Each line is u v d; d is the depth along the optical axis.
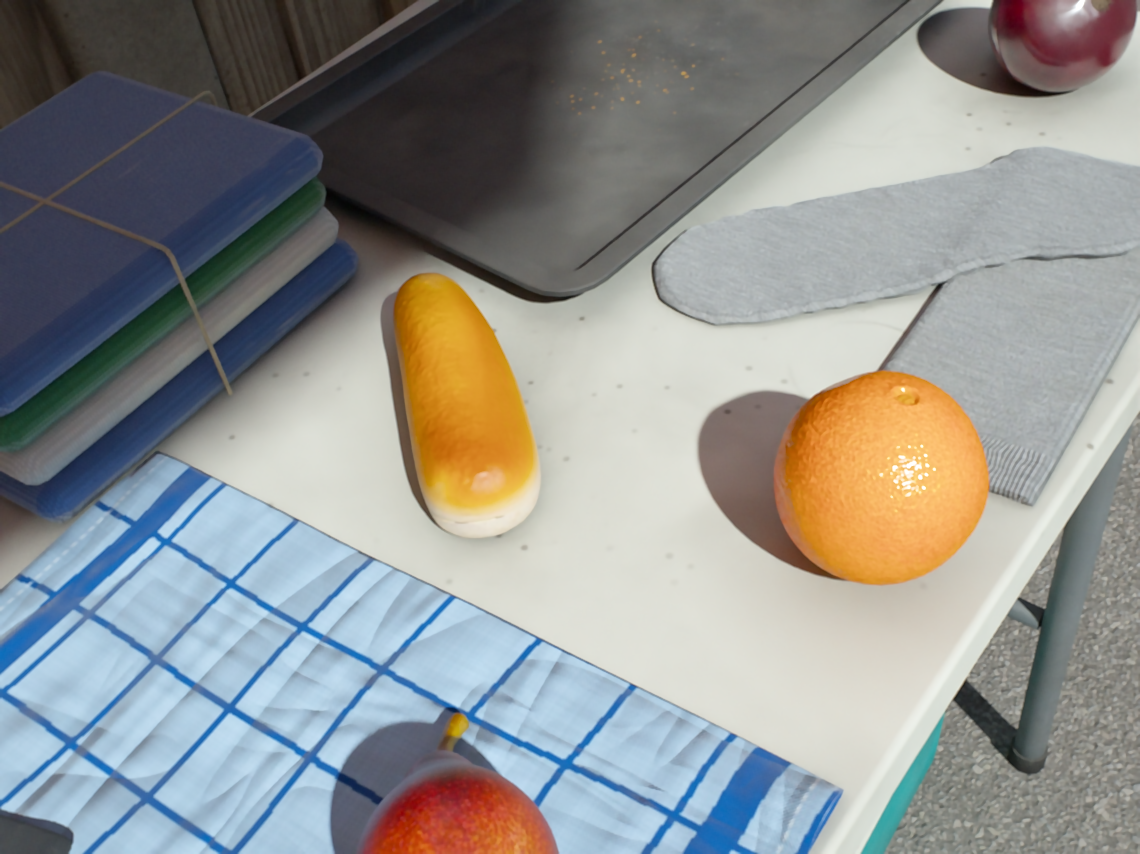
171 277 0.598
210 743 0.511
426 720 0.506
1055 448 0.562
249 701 0.523
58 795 0.503
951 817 1.223
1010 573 0.528
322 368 0.664
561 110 0.801
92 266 0.590
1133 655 1.322
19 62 0.840
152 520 0.599
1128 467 1.491
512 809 0.410
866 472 0.475
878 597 0.526
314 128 0.816
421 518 0.584
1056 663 1.120
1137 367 0.599
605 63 0.833
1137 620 1.350
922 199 0.693
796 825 0.453
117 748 0.515
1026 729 1.202
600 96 0.807
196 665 0.538
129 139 0.664
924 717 0.492
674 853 0.457
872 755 0.477
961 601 0.520
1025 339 0.611
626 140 0.770
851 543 0.485
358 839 0.475
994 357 0.605
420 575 0.561
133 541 0.591
